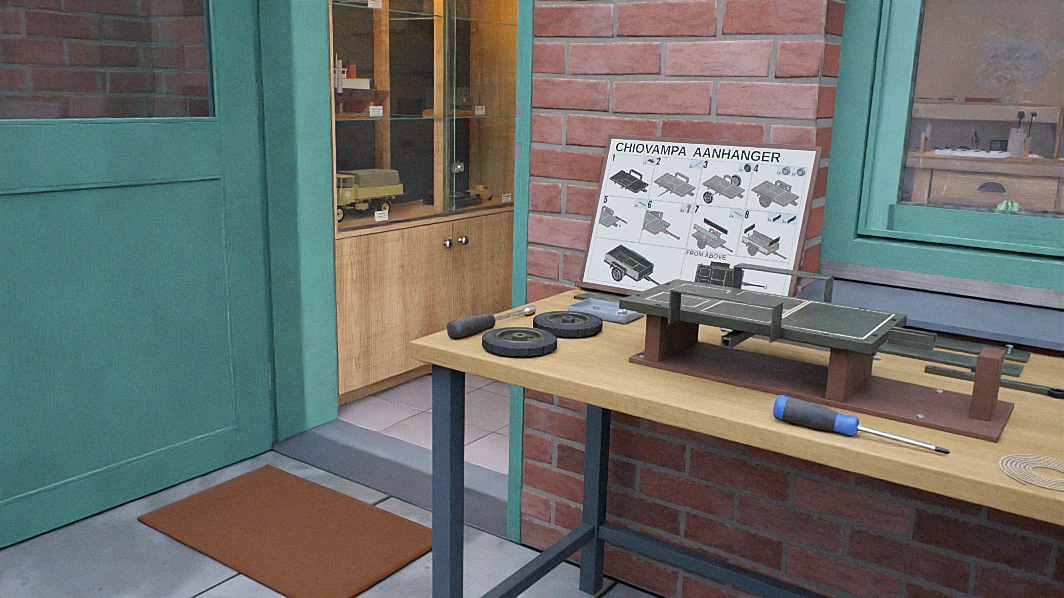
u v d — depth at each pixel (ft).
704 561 5.883
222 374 8.236
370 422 9.641
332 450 8.881
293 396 9.154
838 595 5.677
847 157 5.523
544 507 6.955
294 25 8.452
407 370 10.737
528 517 7.082
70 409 7.129
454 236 11.086
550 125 6.311
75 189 6.884
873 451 3.343
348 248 9.624
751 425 3.595
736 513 5.998
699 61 5.583
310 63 8.678
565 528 6.882
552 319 4.955
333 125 9.178
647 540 6.139
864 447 3.379
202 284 7.916
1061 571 4.886
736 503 5.985
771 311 4.090
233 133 7.896
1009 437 3.516
